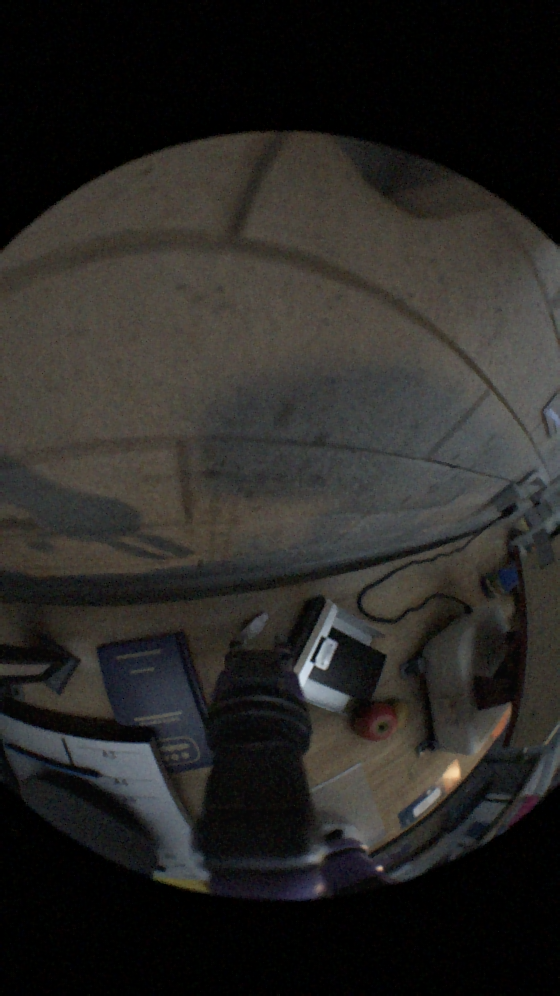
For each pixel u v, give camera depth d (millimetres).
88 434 95
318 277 59
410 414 146
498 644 283
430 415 149
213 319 70
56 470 104
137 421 102
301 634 282
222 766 61
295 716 96
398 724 232
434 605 426
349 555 514
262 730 85
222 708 99
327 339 88
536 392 123
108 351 64
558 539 181
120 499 152
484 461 247
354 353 97
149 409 99
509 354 89
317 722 251
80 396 75
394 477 229
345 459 182
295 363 99
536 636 151
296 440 150
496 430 182
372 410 137
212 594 551
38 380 54
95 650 213
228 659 182
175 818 76
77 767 71
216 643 281
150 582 362
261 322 76
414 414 146
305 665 262
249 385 105
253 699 100
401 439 172
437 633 390
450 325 78
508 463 278
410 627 381
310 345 90
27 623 177
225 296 62
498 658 265
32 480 99
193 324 69
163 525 214
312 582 375
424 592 437
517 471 333
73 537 174
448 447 197
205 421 118
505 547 711
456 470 253
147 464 132
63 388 66
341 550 448
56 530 155
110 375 74
